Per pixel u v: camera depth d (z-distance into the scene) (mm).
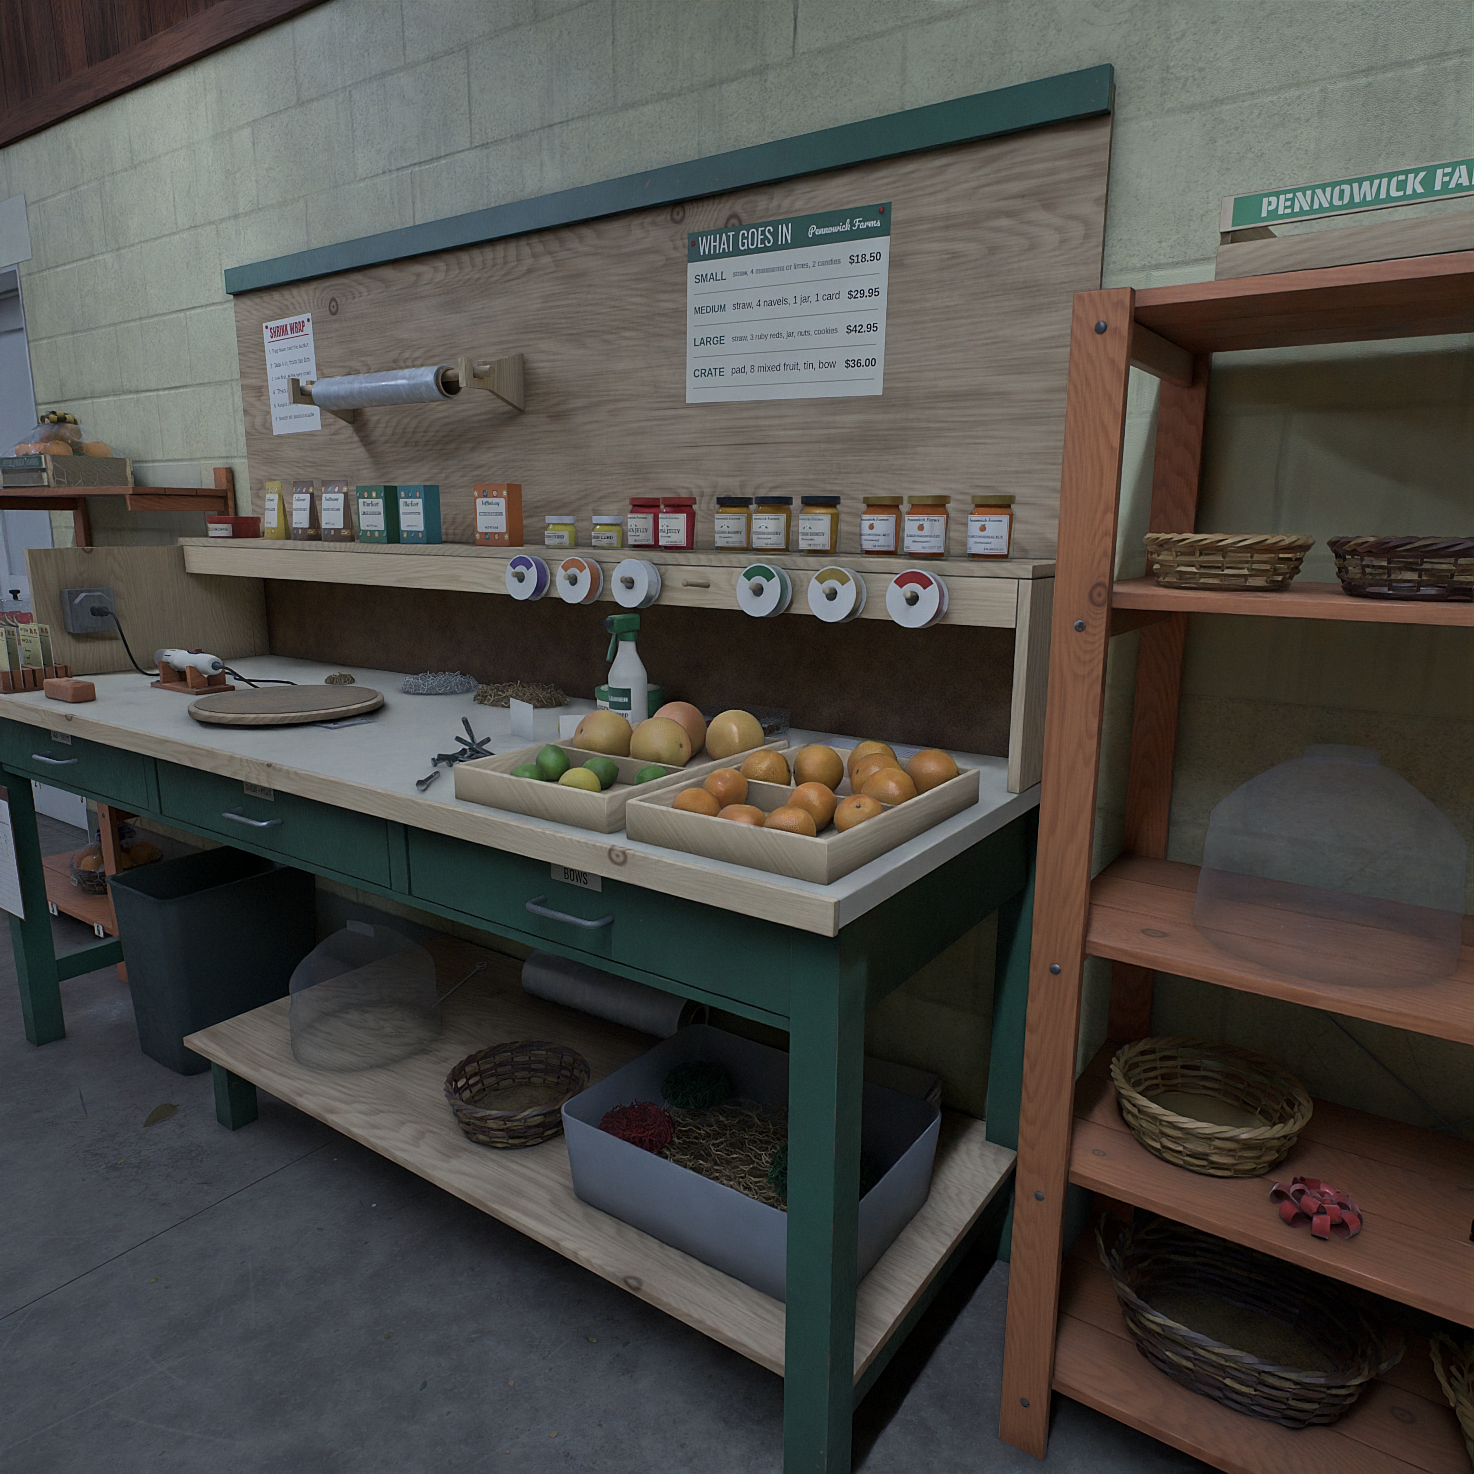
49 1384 1551
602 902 1338
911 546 1566
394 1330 1658
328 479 2660
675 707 1656
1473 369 1312
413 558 2198
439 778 1583
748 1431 1480
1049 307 1579
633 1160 1531
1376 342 1365
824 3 1719
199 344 2921
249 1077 2001
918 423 1729
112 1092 2334
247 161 2663
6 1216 1921
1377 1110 1516
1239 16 1393
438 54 2227
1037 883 1300
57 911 3108
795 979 1171
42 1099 2304
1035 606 1474
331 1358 1603
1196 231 1464
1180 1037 1542
